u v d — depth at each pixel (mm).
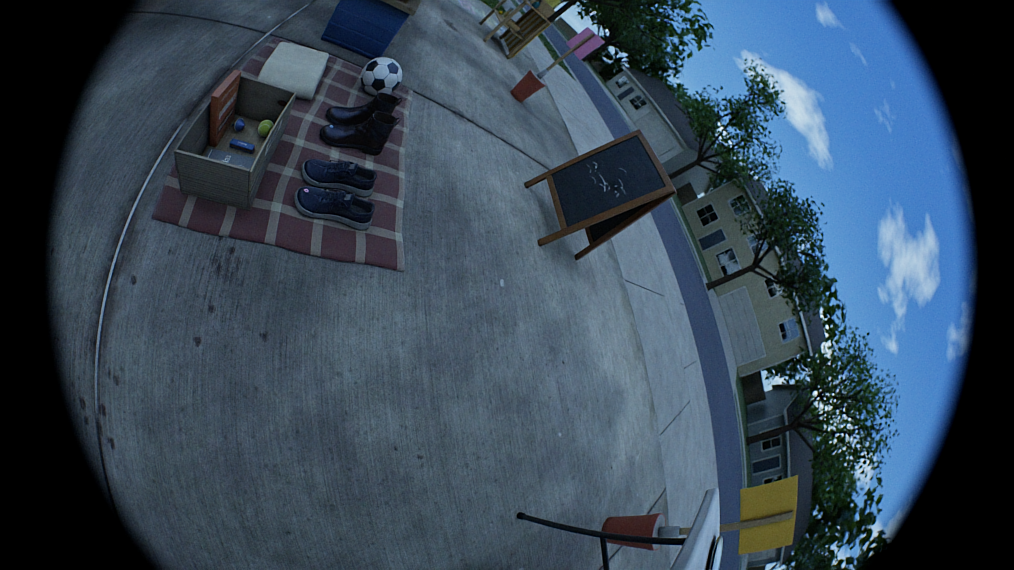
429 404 861
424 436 795
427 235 1145
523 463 1004
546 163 2363
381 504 589
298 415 559
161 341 320
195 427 320
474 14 3377
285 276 677
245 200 584
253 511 327
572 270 1905
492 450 941
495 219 1518
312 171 793
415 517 631
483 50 2686
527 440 1072
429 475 738
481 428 955
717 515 477
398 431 745
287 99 671
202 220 492
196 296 443
